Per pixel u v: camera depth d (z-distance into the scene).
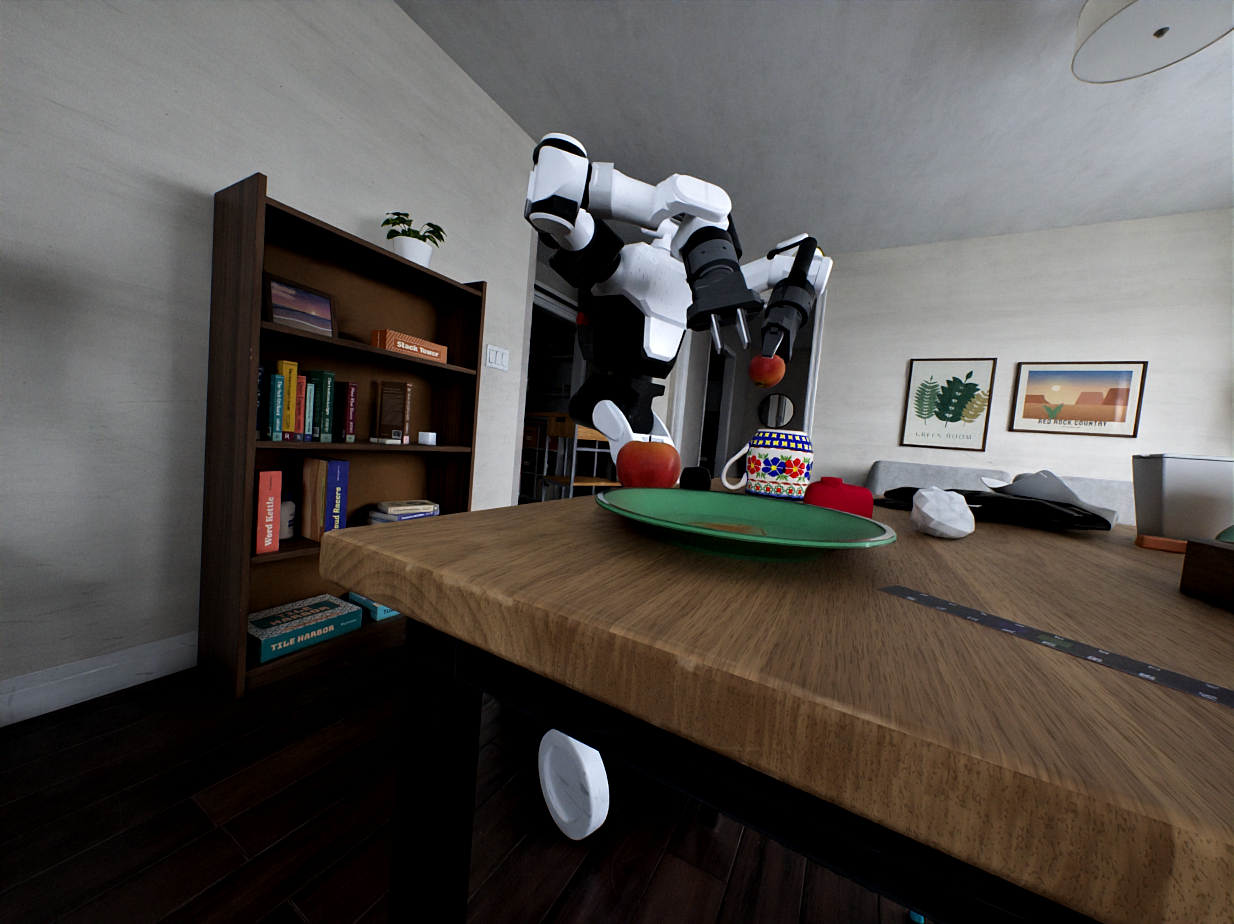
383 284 1.715
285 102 1.399
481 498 2.317
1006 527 0.504
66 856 0.758
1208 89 1.728
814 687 0.118
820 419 3.465
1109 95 1.794
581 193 0.688
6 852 0.756
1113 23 1.313
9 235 0.980
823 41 1.670
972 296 2.994
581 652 0.149
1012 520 0.543
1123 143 2.041
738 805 0.162
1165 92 1.758
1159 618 0.208
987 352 2.955
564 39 1.759
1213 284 2.464
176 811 0.858
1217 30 1.307
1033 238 2.839
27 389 1.022
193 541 1.311
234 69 1.284
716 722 0.125
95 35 1.057
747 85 1.902
